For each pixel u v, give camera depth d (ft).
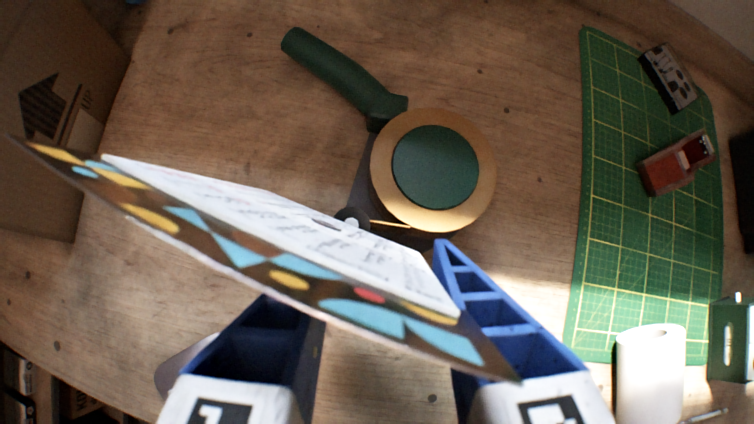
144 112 1.127
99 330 0.958
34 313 0.927
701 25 1.203
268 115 1.163
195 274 1.038
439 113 1.028
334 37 1.246
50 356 0.904
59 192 0.899
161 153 1.103
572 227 1.180
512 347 0.249
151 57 1.174
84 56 0.880
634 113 1.310
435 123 1.021
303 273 0.190
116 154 1.086
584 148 1.241
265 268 0.167
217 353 0.227
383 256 0.381
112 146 1.090
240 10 1.244
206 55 1.192
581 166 1.232
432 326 0.184
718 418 1.070
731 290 1.206
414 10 1.305
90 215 1.033
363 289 0.211
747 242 1.231
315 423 0.981
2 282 0.924
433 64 1.256
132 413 0.912
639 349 0.908
